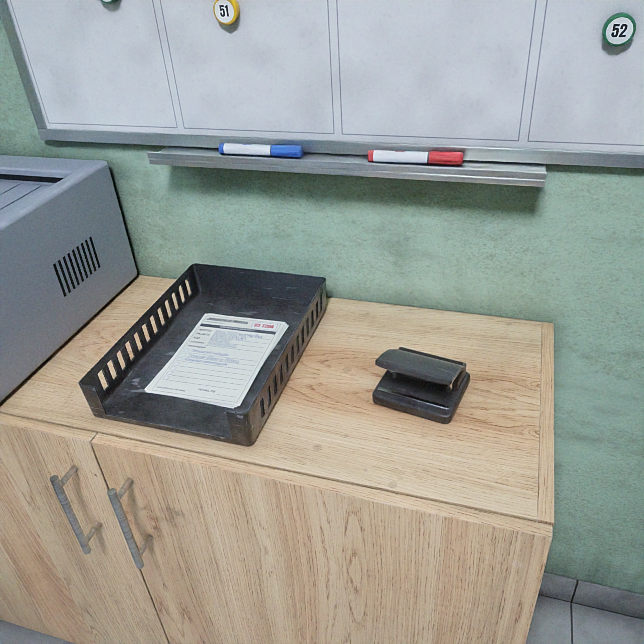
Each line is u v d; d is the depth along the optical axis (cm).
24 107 106.0
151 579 100.0
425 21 78.2
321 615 90.0
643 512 116.0
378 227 98.6
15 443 88.5
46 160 107.2
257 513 80.0
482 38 77.3
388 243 99.7
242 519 81.9
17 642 136.5
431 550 73.4
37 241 91.5
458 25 77.3
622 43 71.9
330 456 77.4
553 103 79.1
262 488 76.6
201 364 93.6
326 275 106.9
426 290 102.6
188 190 105.5
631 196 84.1
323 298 102.0
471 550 71.2
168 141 99.1
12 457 91.0
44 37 95.7
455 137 85.3
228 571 90.9
